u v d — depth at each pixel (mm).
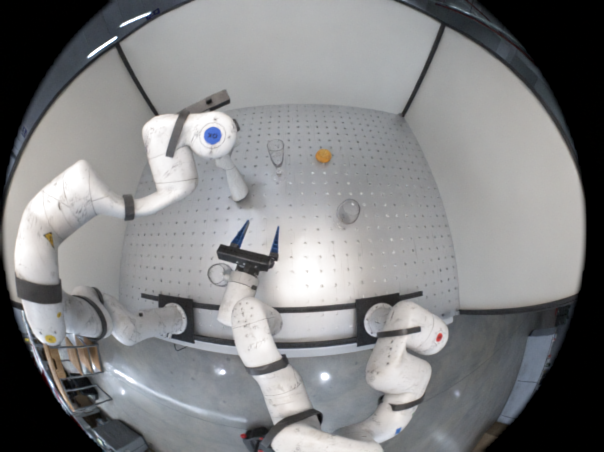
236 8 323
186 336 524
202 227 687
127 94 497
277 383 242
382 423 166
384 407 196
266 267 385
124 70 382
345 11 350
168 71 556
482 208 458
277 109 914
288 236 674
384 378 213
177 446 632
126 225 692
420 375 202
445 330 255
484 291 419
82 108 241
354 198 723
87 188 110
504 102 191
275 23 435
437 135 668
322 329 576
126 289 591
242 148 815
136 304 572
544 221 140
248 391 1081
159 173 207
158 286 606
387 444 730
